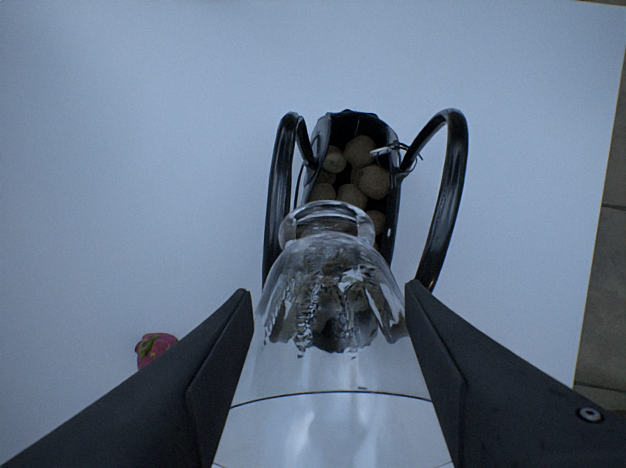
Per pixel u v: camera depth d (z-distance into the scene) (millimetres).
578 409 64
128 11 748
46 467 59
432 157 719
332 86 728
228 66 738
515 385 72
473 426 73
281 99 733
